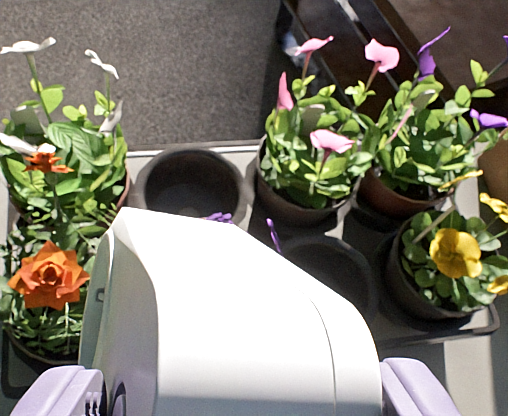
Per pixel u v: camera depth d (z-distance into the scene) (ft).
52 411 0.286
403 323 1.577
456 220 1.450
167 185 1.699
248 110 4.808
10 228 1.431
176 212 1.680
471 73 3.384
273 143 1.461
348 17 4.039
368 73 4.510
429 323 1.497
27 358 1.290
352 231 1.761
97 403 0.328
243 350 0.278
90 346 0.544
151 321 0.285
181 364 0.262
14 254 1.554
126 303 0.362
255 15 5.364
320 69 5.167
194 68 4.933
